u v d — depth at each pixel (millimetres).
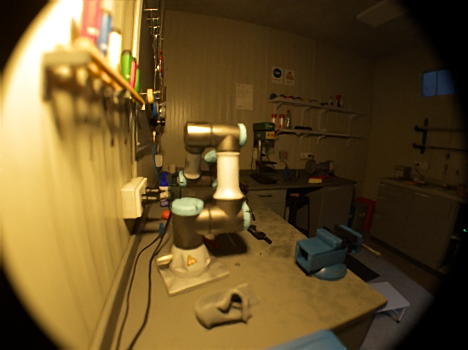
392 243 1999
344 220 2260
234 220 533
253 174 2246
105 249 392
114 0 383
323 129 2422
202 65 2038
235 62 2124
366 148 2893
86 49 191
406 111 2256
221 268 559
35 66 170
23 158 164
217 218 521
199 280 502
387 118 2550
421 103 2046
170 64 1950
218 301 416
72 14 226
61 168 239
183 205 507
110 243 428
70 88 252
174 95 2024
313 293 473
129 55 425
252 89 2233
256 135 2122
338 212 2203
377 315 1214
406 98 2236
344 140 2733
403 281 1538
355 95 2653
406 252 1819
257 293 480
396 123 2416
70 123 261
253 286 507
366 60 2607
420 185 1768
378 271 1732
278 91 2322
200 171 674
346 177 2873
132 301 424
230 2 1705
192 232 507
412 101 2159
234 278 538
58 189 230
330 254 531
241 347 329
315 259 517
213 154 759
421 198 1701
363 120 2776
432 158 1960
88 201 325
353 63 2550
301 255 582
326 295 462
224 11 1864
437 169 1903
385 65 2478
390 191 2063
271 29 2153
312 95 2438
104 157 414
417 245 1707
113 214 467
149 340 329
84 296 270
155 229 811
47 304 177
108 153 441
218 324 382
